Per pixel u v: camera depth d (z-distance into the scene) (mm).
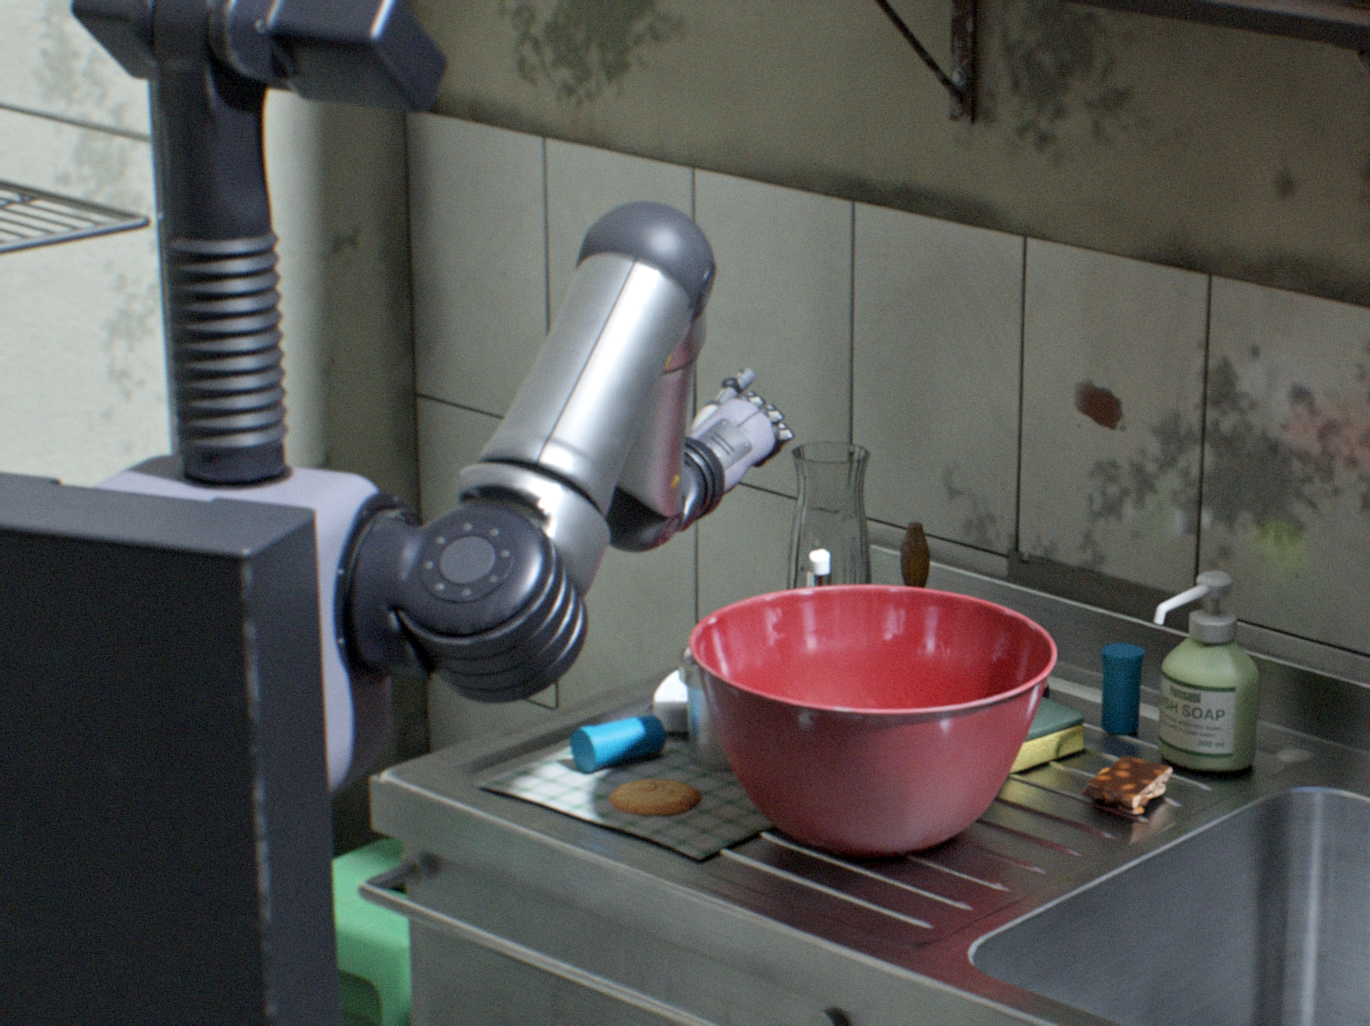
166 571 1841
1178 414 2847
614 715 2814
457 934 2541
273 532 1857
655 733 2715
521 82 3222
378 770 3512
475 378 3370
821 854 2556
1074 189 2853
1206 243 2784
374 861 3262
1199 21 2514
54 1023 1959
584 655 3378
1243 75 2719
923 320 2993
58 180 3019
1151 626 2901
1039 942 2472
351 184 3299
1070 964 2511
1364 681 2785
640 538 2432
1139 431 2877
